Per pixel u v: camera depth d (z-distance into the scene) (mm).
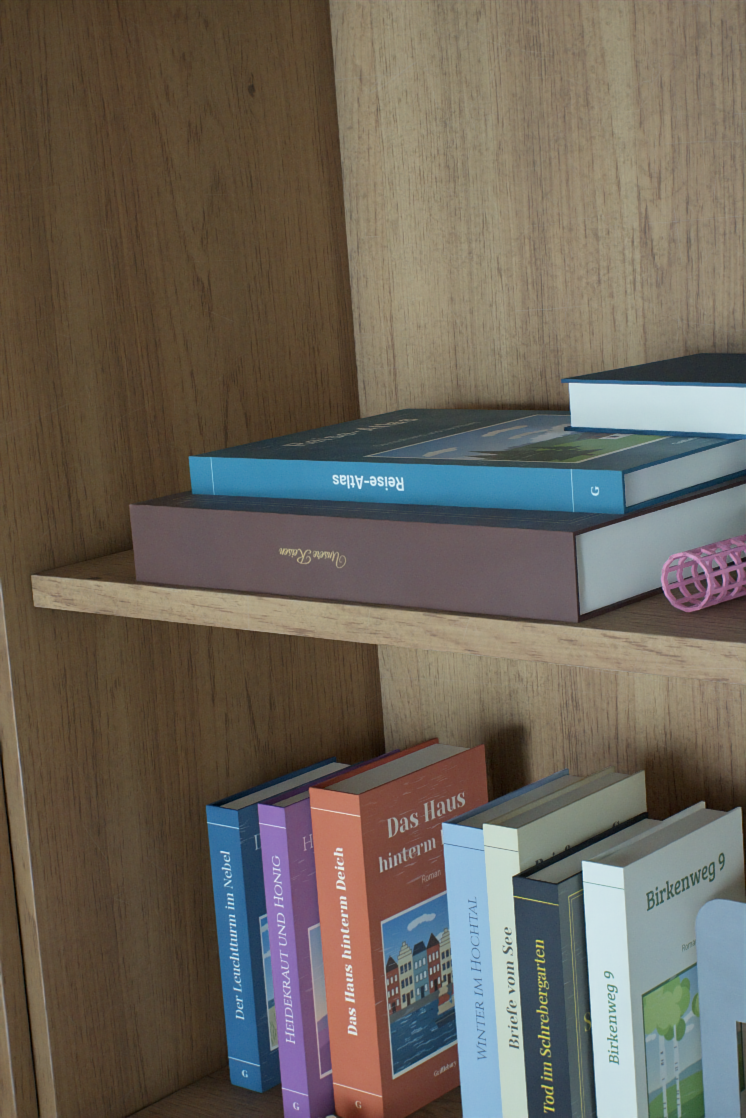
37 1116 1373
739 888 1303
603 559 1091
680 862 1252
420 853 1375
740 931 1238
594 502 1114
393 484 1192
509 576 1095
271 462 1243
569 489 1122
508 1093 1277
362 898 1339
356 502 1207
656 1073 1245
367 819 1333
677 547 1143
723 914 1244
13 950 1349
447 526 1114
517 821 1261
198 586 1240
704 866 1272
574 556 1067
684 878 1256
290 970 1361
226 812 1403
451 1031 1410
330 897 1357
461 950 1295
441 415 1390
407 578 1138
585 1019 1240
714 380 1197
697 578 1102
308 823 1356
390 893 1354
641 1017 1230
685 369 1264
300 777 1473
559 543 1071
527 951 1234
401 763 1399
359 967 1352
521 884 1228
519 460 1164
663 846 1238
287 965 1362
